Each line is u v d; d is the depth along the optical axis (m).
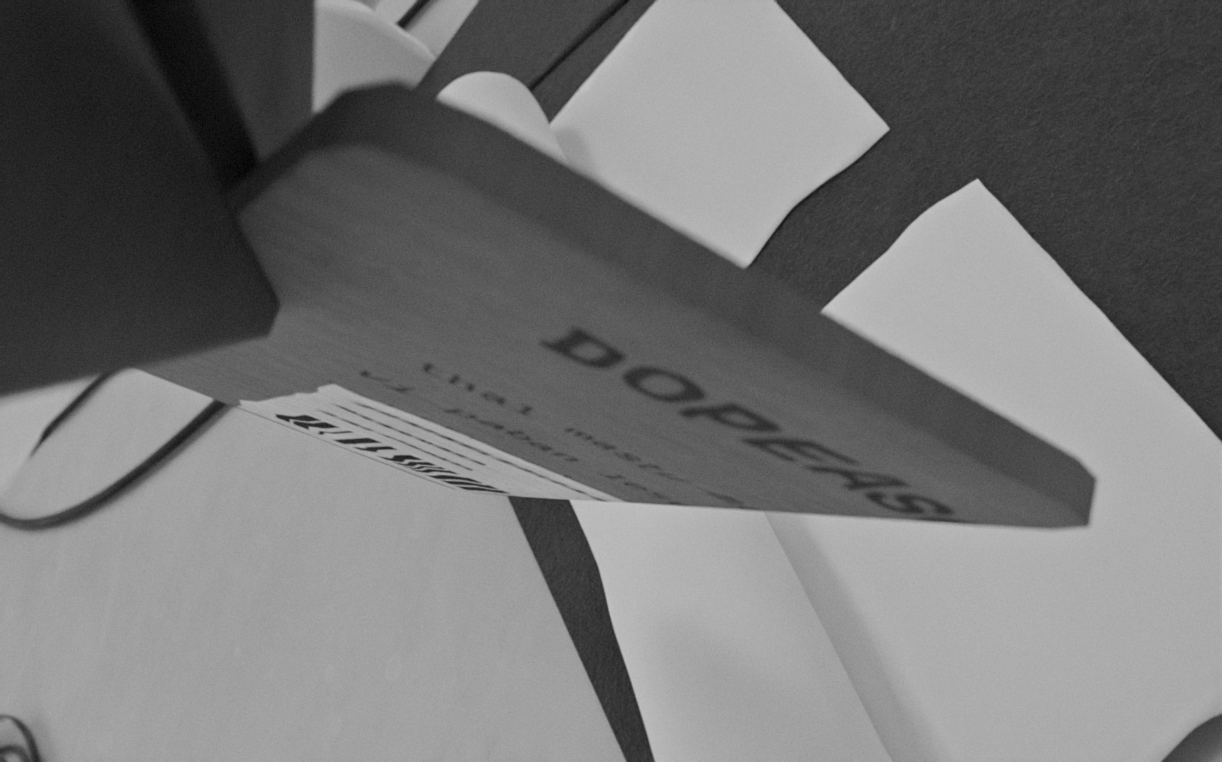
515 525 0.258
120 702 0.376
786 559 0.178
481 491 0.153
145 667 0.372
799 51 0.242
